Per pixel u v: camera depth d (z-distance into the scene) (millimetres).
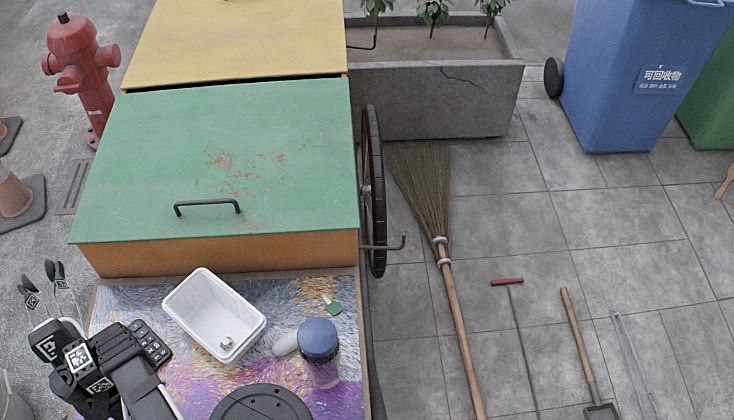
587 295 1809
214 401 898
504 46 2080
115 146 1104
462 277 1852
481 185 2123
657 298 1800
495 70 1970
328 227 979
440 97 2057
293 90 1226
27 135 2275
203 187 1034
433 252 1896
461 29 2185
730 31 1889
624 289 1824
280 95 1214
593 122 2097
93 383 581
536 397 1576
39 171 2128
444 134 2221
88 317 989
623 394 1575
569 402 1563
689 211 2062
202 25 1408
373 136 1481
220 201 964
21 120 2318
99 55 1909
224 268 1059
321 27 1398
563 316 1757
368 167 1934
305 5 1473
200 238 971
